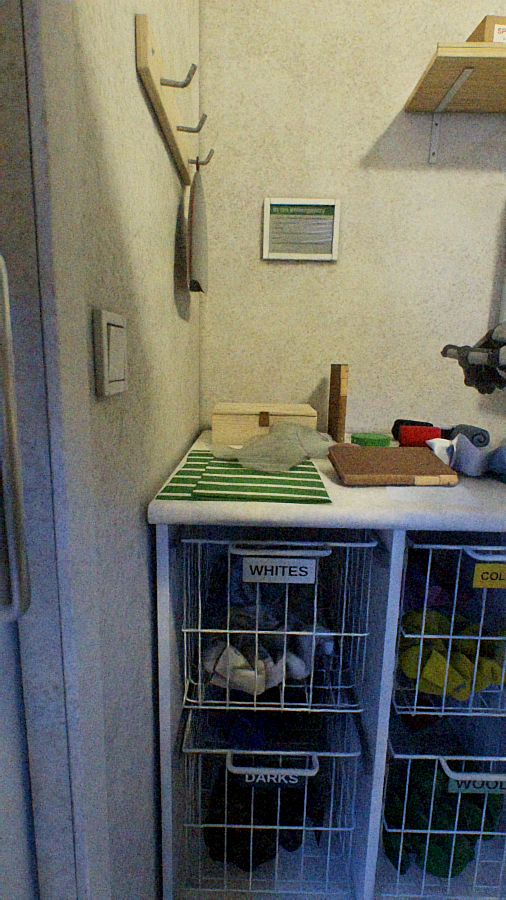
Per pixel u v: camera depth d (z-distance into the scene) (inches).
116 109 19.68
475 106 43.93
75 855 16.82
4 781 14.90
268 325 49.05
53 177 12.79
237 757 46.22
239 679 31.10
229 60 44.45
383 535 29.26
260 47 44.22
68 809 16.40
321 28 43.87
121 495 21.74
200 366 49.93
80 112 15.80
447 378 49.90
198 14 43.34
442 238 47.26
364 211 46.85
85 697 16.22
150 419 27.38
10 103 12.20
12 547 12.33
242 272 48.08
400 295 48.34
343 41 44.06
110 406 19.79
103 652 19.61
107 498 19.67
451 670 31.22
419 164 45.99
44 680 15.43
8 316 11.40
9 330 11.46
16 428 11.91
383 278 48.04
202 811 40.65
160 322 29.56
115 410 20.51
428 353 49.43
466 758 30.59
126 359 20.64
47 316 13.22
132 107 22.09
